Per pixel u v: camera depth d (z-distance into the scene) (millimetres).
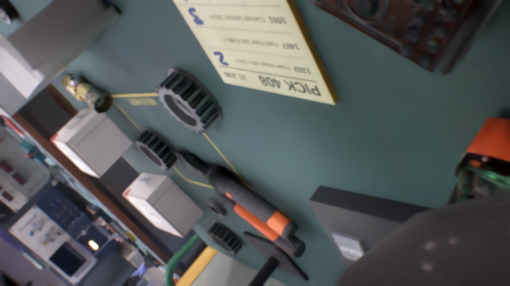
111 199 2501
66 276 2785
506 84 206
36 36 387
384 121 282
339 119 312
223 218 724
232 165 516
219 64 352
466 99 228
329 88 287
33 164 2654
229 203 549
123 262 3282
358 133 310
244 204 499
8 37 379
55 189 2723
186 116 450
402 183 320
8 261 2900
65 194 2754
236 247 751
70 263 2791
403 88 250
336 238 397
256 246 691
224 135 467
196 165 569
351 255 397
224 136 469
